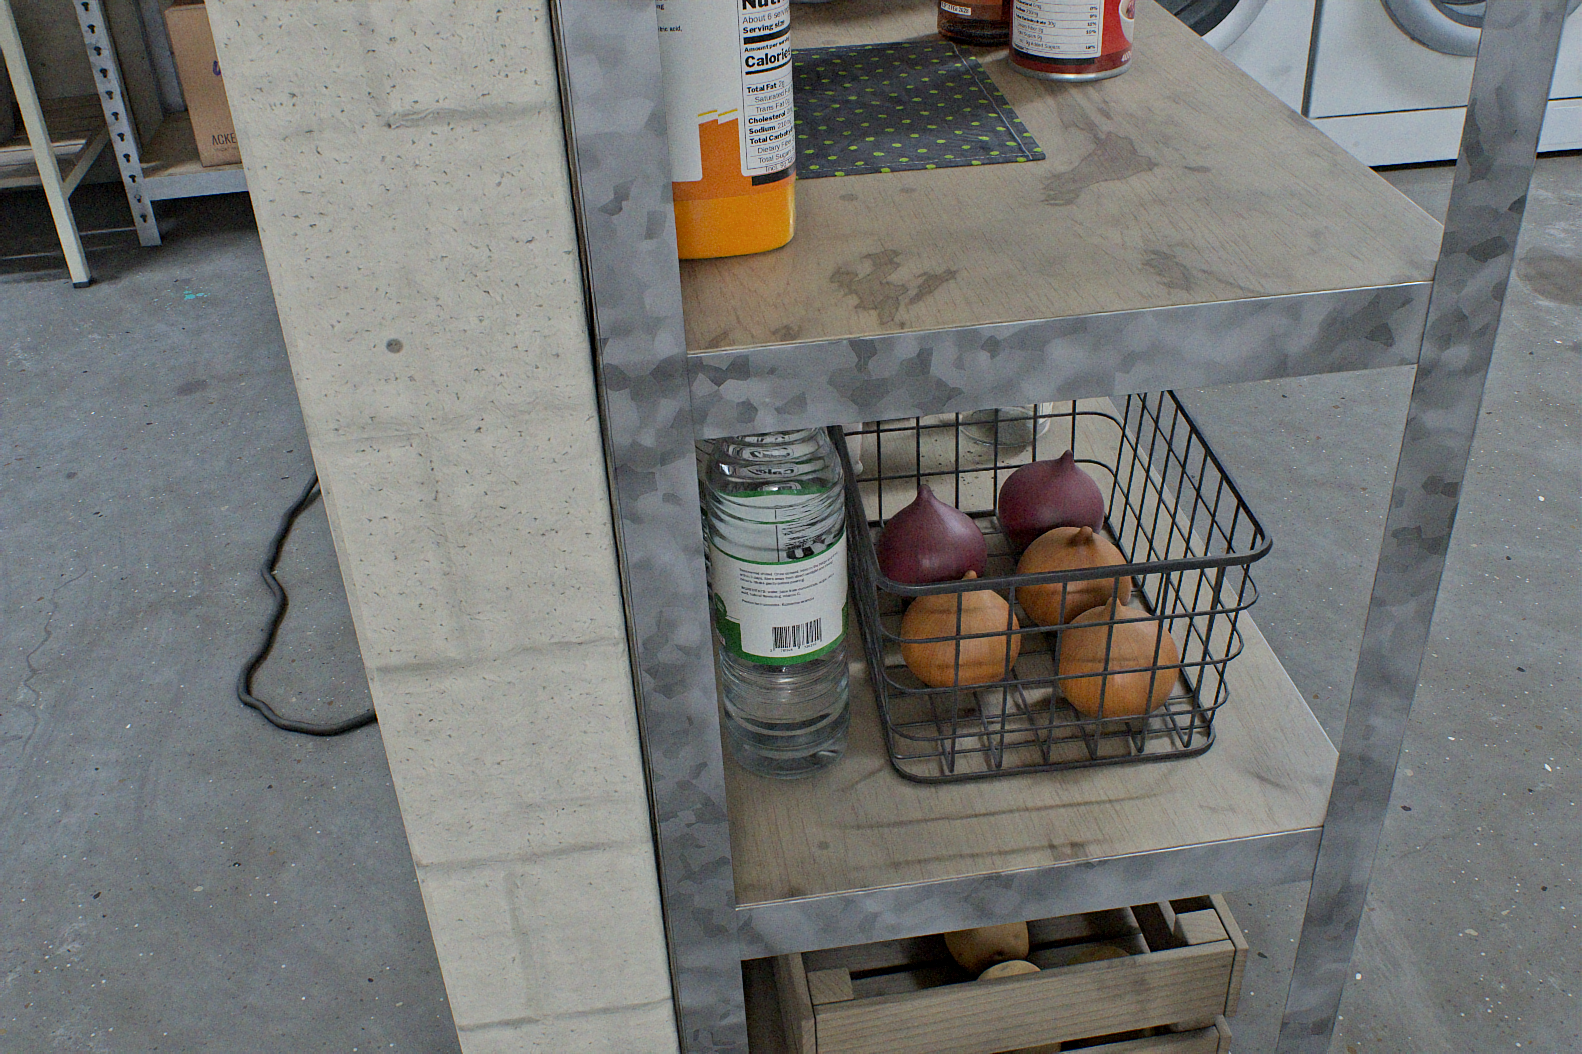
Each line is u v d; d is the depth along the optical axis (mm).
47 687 1716
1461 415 710
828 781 900
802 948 846
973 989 993
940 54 969
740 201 703
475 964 809
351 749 1608
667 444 661
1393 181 2787
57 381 2350
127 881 1460
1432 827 1445
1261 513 1902
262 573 1873
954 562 995
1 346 2465
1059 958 1210
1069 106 879
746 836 866
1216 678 962
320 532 1960
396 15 545
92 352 2430
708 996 855
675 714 742
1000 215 749
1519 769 1504
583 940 810
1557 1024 1252
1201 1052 1066
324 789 1558
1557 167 2816
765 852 855
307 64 550
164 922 1415
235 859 1480
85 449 2168
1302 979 920
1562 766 1505
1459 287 672
